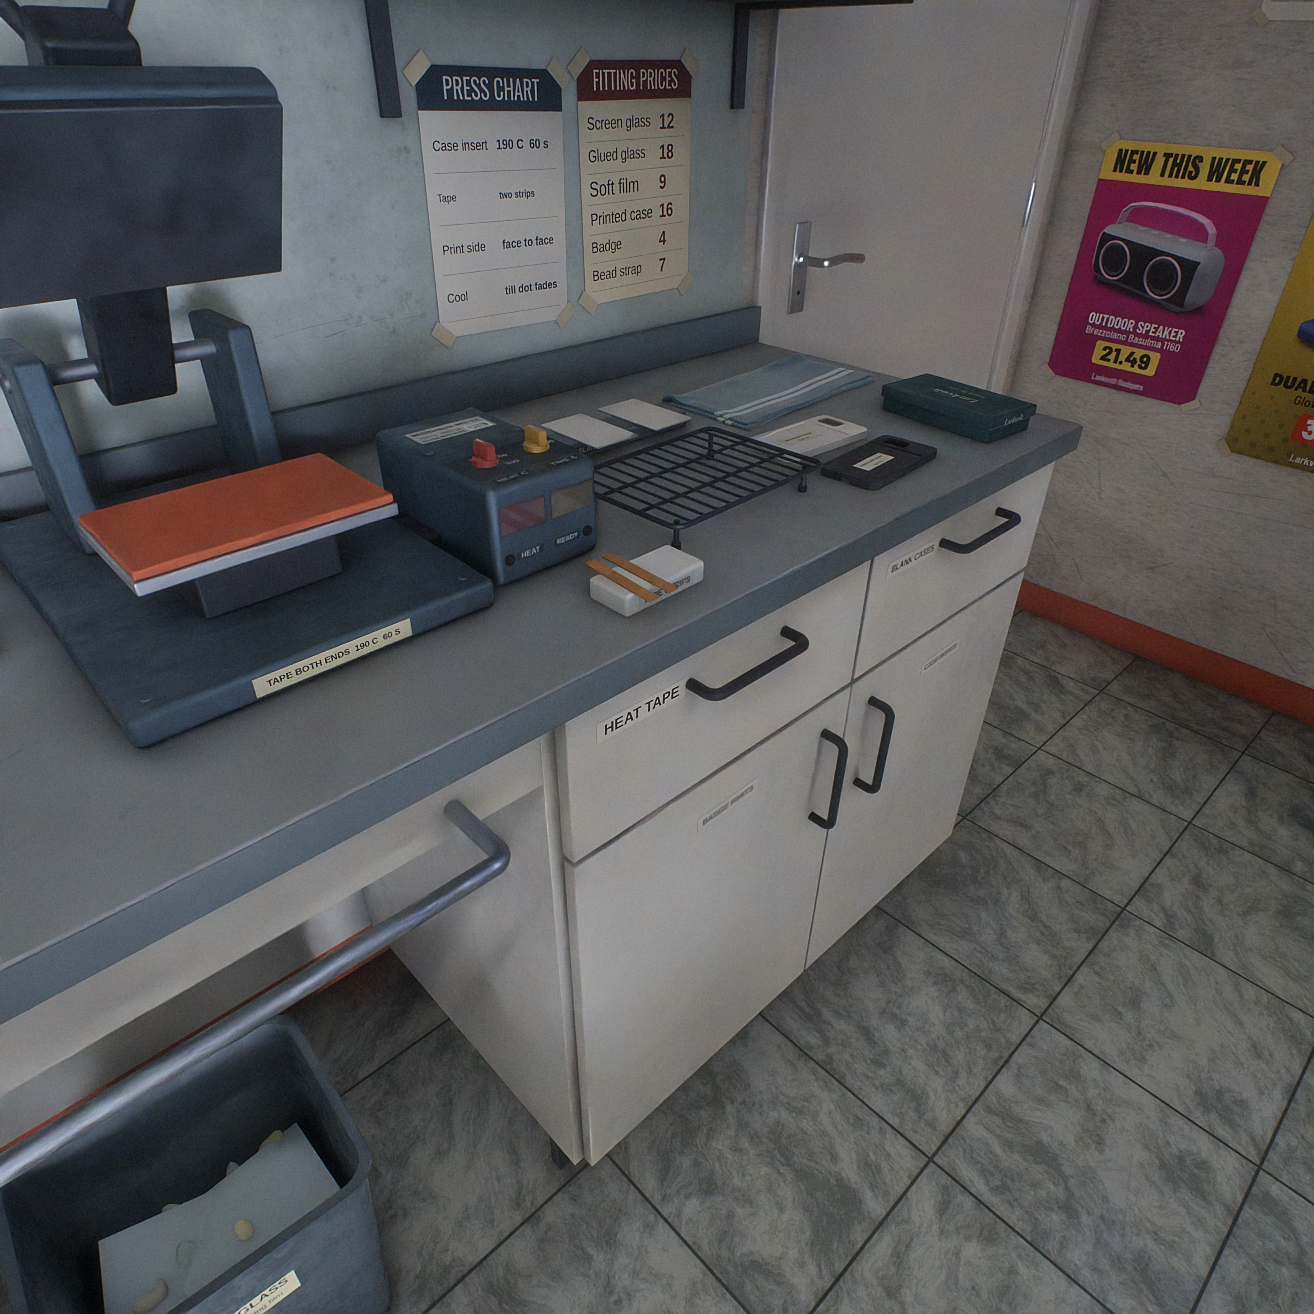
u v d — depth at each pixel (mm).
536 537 798
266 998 553
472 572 766
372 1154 1261
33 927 483
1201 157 1852
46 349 854
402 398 1121
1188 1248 1167
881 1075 1368
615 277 1291
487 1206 1205
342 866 653
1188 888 1689
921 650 1189
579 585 810
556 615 766
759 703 943
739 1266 1147
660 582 769
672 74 1213
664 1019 1110
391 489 874
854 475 1015
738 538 895
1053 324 2203
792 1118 1311
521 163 1114
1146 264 2002
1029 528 1279
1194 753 2028
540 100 1096
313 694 666
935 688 1284
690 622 761
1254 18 1706
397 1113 1311
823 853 1255
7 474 864
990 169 1857
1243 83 1758
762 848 1100
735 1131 1294
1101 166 1994
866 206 1626
